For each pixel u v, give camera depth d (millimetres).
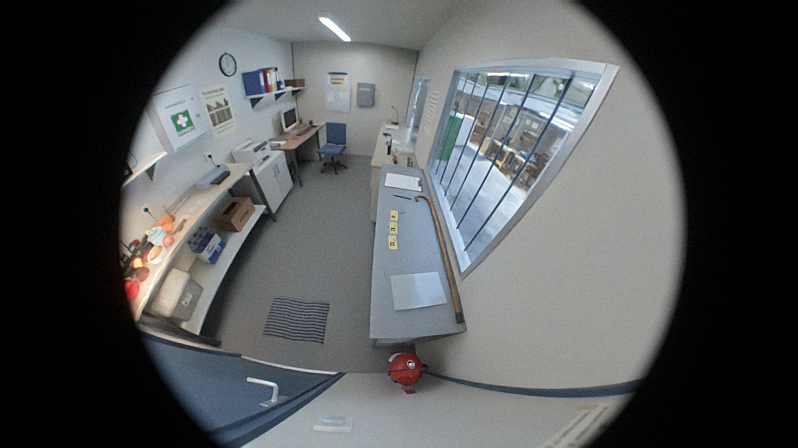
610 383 109
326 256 1780
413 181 1324
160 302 509
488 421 198
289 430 162
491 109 7472
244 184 1539
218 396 193
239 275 1347
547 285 305
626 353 106
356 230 2130
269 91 1515
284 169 2078
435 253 861
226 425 95
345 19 1059
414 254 833
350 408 332
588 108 190
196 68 585
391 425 239
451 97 971
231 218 1240
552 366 234
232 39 775
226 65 884
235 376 399
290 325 1200
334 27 1150
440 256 853
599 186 199
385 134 2247
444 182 3511
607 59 115
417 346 1254
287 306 1305
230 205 1427
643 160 113
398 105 2949
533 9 217
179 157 755
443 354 776
